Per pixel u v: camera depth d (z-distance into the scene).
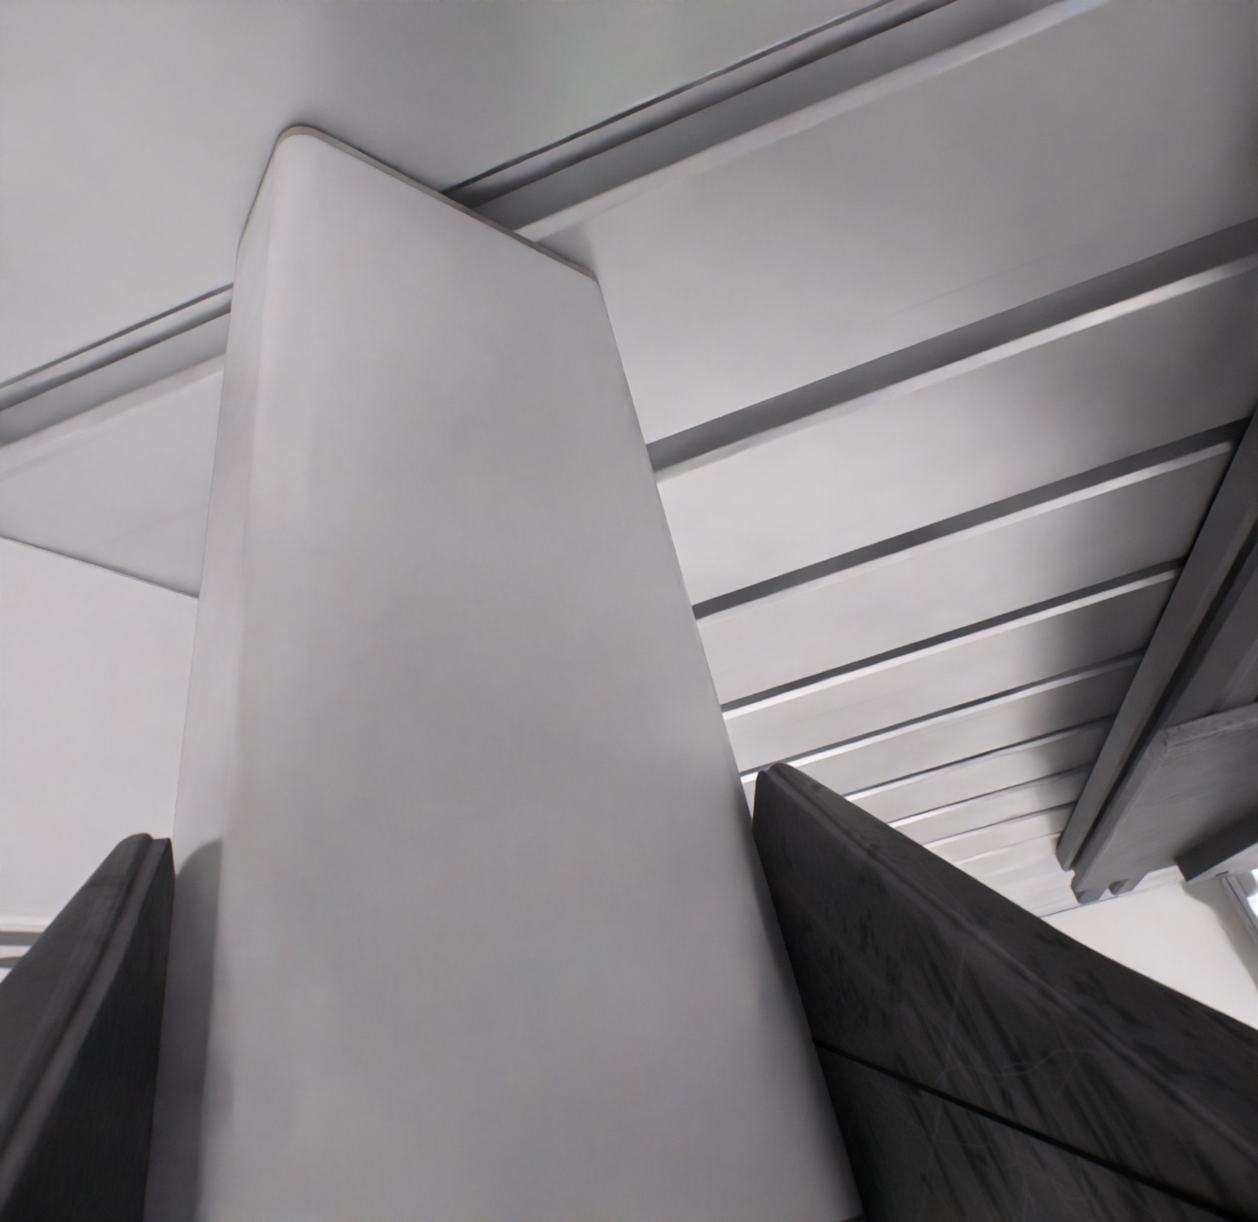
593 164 0.114
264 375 0.072
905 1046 0.054
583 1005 0.054
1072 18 0.102
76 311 0.108
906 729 0.285
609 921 0.059
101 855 0.123
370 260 0.087
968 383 0.151
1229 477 0.188
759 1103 0.058
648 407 0.141
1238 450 0.182
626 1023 0.055
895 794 0.338
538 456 0.085
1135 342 0.151
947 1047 0.051
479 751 0.060
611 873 0.061
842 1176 0.059
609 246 0.115
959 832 0.407
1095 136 0.116
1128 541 0.209
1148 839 0.327
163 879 0.055
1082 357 0.151
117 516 0.137
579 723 0.068
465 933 0.052
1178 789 0.272
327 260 0.082
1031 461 0.174
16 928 0.113
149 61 0.087
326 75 0.091
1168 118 0.115
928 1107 0.052
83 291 0.106
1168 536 0.211
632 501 0.090
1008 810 0.392
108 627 0.141
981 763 0.328
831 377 0.155
